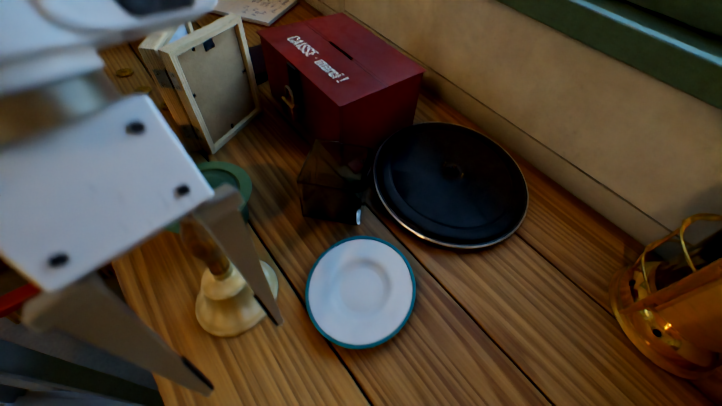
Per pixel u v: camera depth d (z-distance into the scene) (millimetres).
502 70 528
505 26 491
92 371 584
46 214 131
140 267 352
